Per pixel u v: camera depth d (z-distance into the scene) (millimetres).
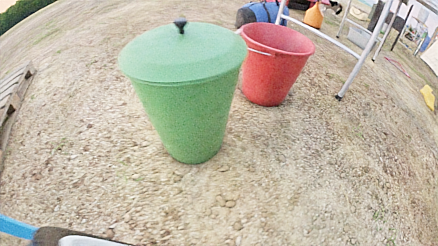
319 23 1495
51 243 79
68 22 1884
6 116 564
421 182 427
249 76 608
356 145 573
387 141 589
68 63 917
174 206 422
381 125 656
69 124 572
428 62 2212
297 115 662
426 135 627
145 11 1663
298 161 527
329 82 847
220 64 251
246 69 604
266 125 620
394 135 615
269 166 514
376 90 868
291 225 395
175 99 266
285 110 677
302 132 606
